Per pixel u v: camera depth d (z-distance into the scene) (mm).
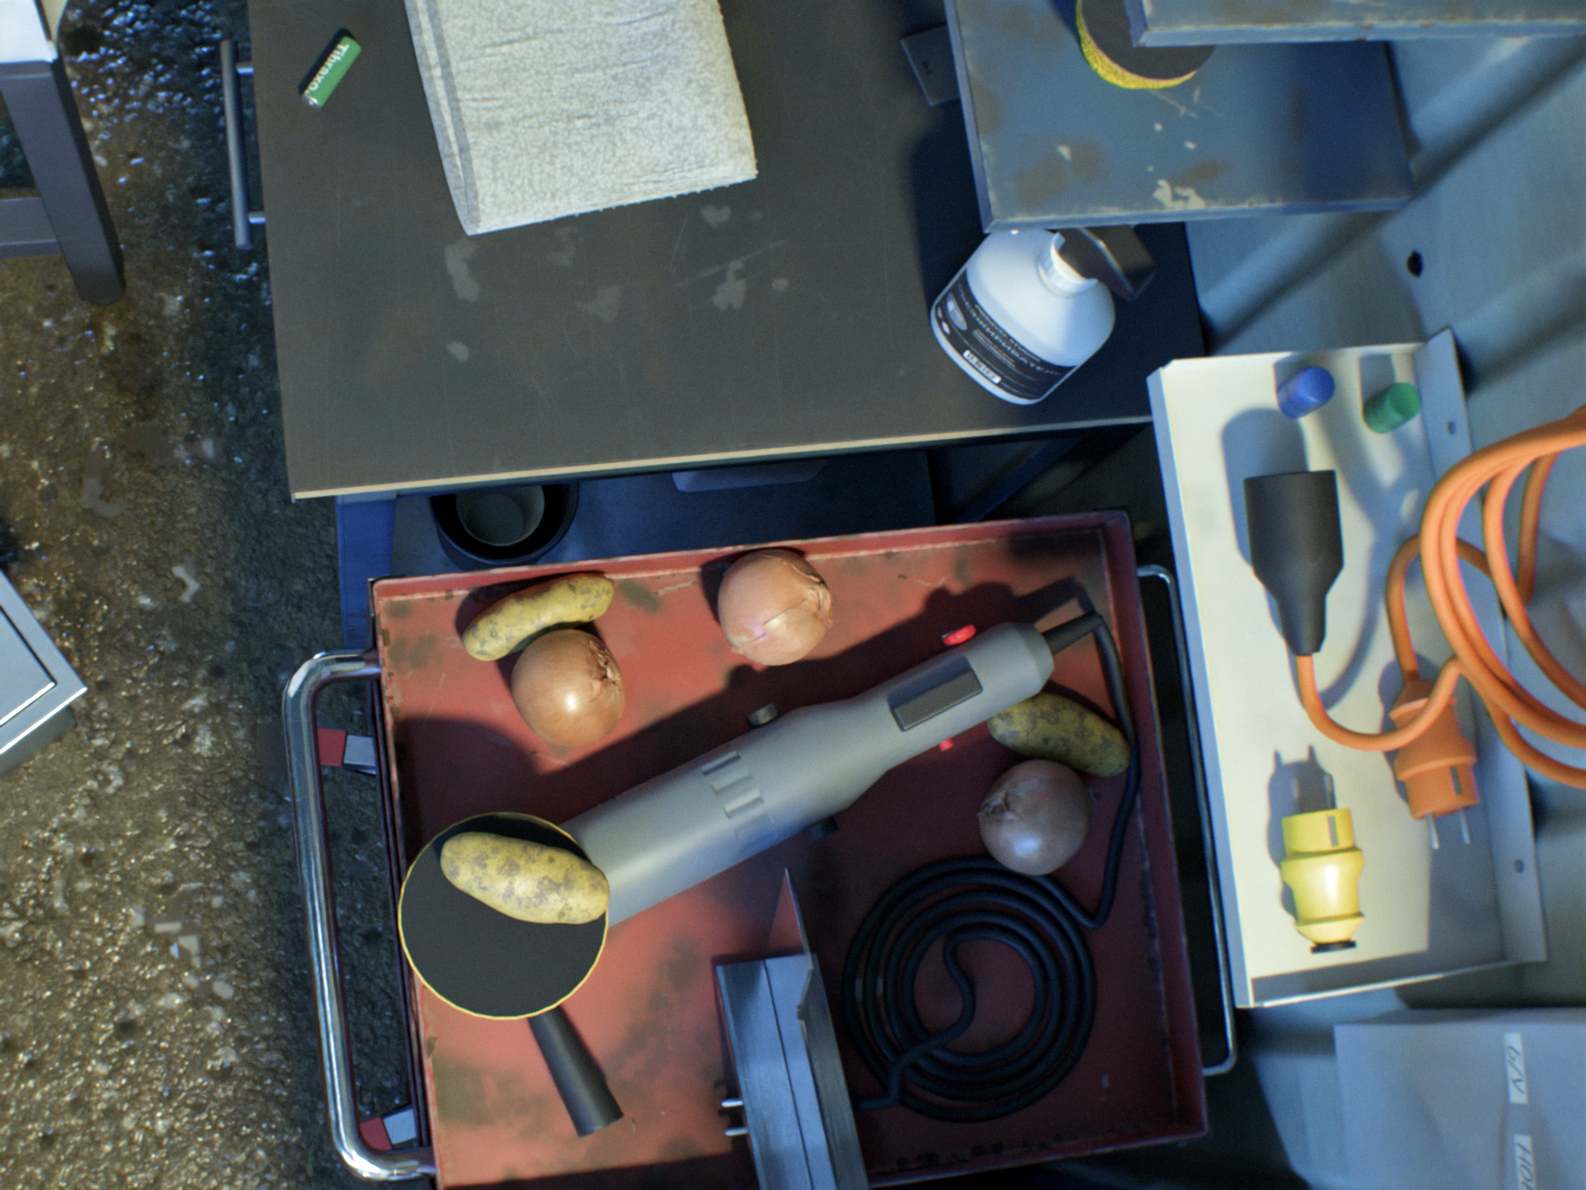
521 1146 1519
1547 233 1073
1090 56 1176
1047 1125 1549
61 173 1998
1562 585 1110
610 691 1508
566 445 1490
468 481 1515
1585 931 1098
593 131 1509
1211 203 1179
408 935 1425
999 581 1605
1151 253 1544
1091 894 1576
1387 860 1184
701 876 1500
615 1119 1473
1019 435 1669
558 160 1506
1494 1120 1095
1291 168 1186
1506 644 1161
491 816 1441
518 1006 1424
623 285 1509
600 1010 1537
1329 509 1160
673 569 1586
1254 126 1188
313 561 2374
